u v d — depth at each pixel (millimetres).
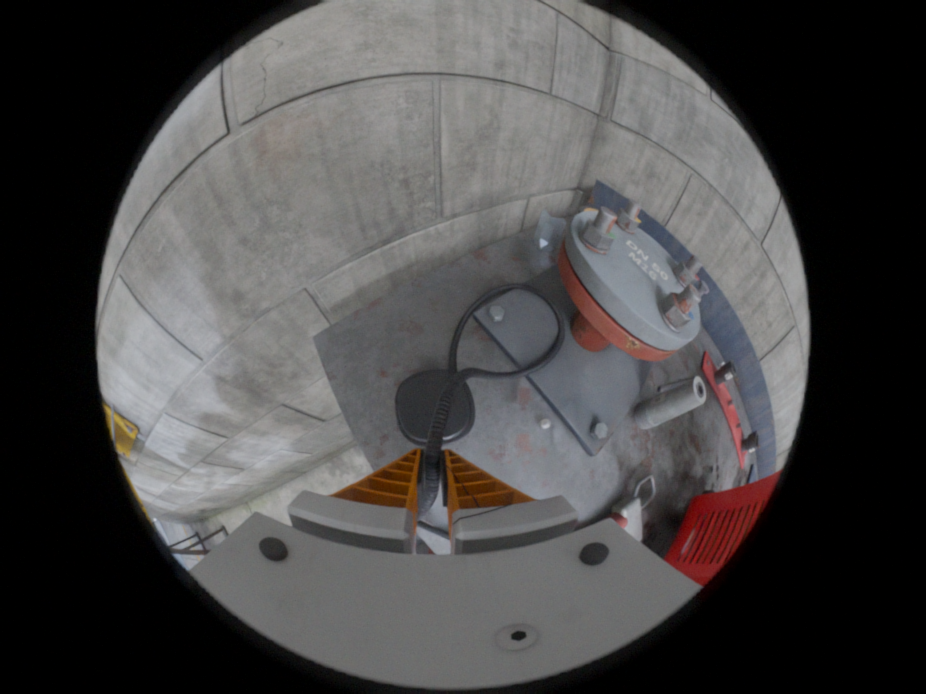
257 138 90
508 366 247
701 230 228
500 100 192
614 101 202
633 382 221
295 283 251
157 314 92
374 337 263
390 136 181
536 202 429
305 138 128
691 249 276
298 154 137
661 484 155
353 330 267
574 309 276
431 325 273
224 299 180
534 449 200
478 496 57
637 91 129
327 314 335
